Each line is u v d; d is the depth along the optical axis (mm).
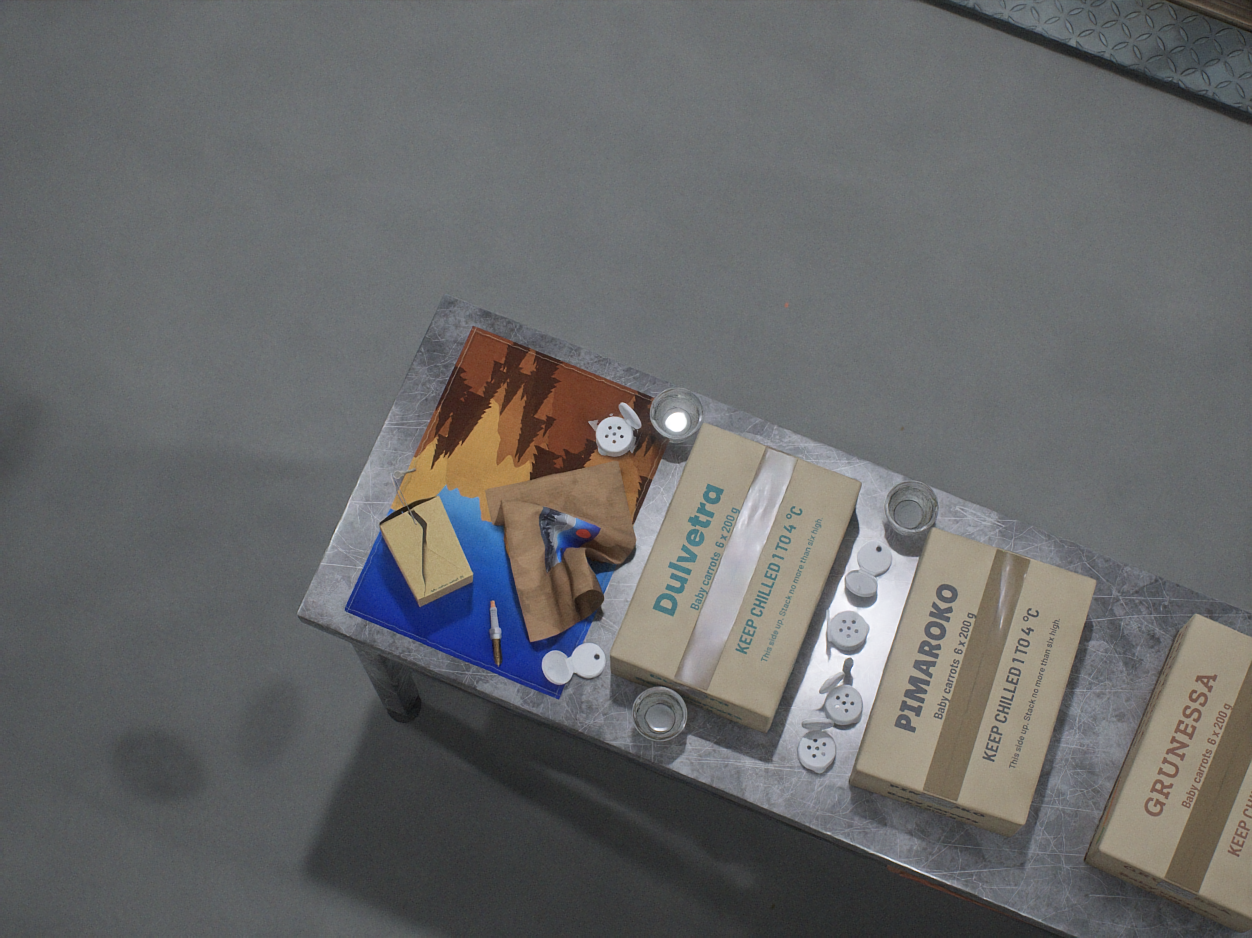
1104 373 4051
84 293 4090
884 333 4069
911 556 3214
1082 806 3132
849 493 3122
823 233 4114
